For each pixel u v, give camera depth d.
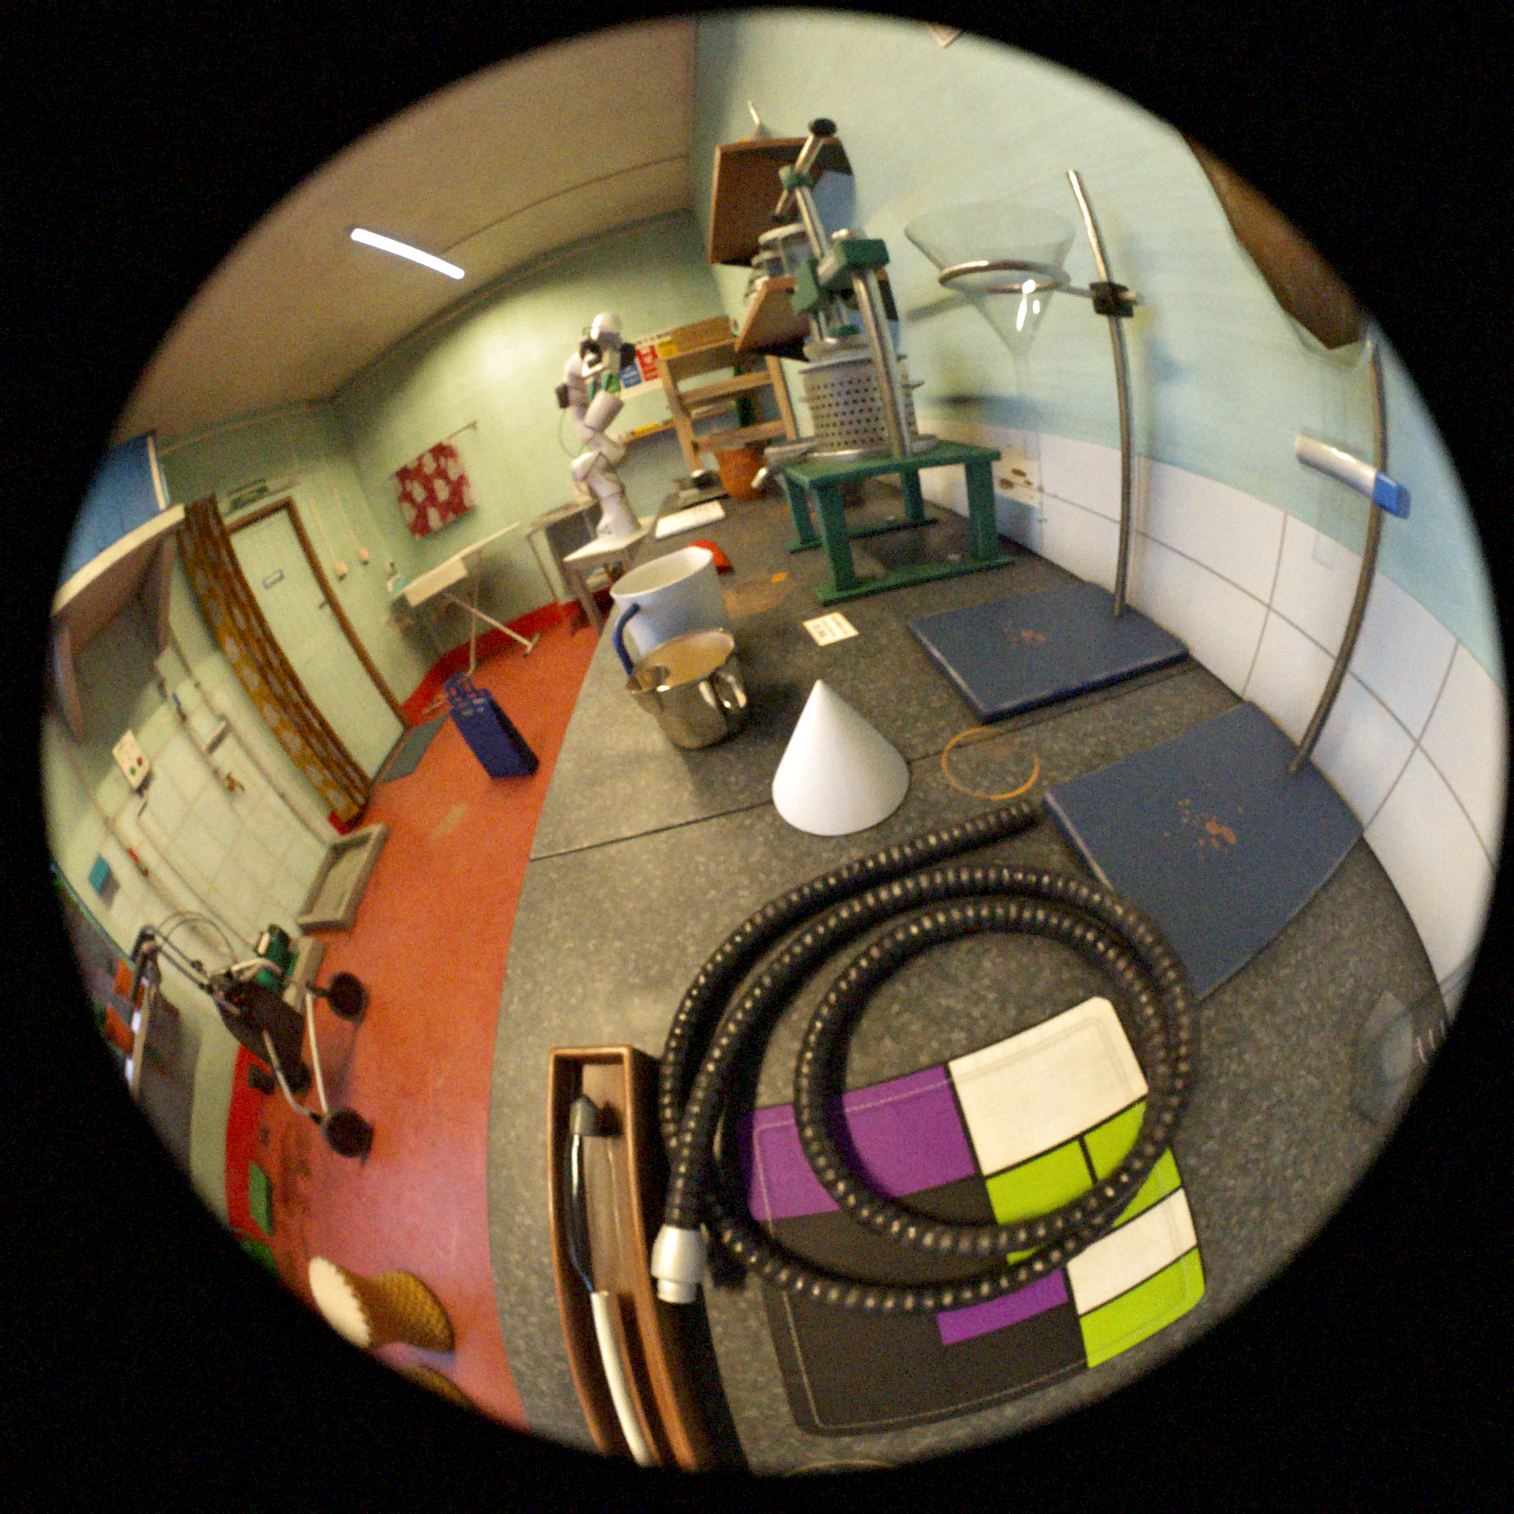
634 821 0.294
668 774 0.322
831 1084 0.152
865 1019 0.171
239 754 1.192
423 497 2.359
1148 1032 0.116
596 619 1.920
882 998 0.176
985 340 0.364
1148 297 0.140
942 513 0.642
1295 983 0.094
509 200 0.792
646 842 0.278
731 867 0.250
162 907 0.504
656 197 1.280
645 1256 0.087
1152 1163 0.068
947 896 0.205
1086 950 0.154
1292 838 0.135
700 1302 0.079
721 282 1.763
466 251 1.062
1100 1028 0.133
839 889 0.212
